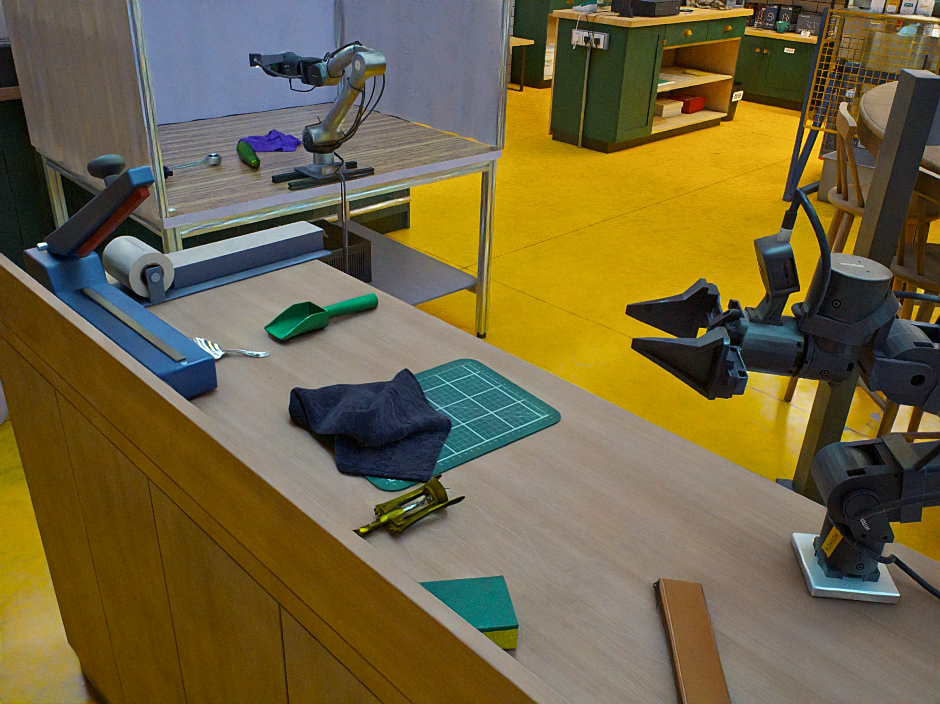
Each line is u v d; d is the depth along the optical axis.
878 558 0.850
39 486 1.536
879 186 2.054
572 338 3.398
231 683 1.087
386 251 3.539
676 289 3.882
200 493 0.956
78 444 1.261
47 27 2.417
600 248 4.321
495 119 3.033
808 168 5.868
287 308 1.368
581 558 0.914
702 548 0.935
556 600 0.857
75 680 1.838
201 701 1.210
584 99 5.983
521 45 7.782
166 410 0.953
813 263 4.241
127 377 1.013
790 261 0.733
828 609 0.859
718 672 0.770
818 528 0.974
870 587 0.870
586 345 3.348
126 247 1.435
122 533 1.238
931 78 1.883
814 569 0.891
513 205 4.898
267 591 0.906
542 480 1.036
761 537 0.956
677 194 5.208
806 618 0.847
